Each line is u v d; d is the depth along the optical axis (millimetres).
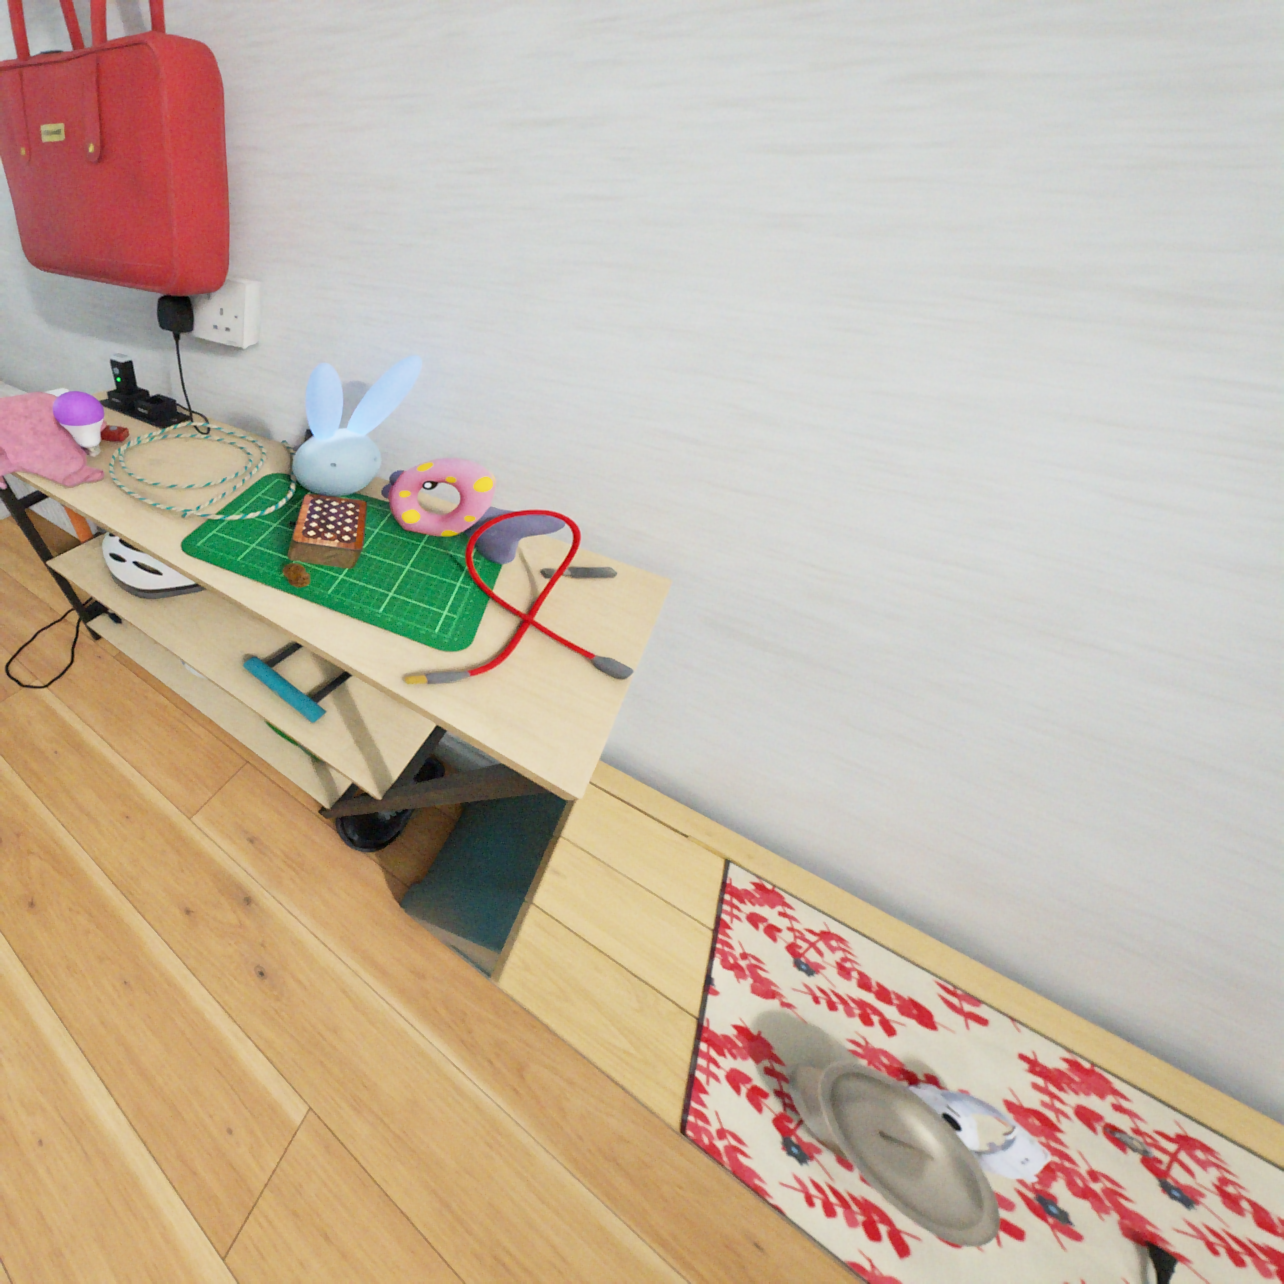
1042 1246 364
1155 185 197
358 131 356
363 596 403
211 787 1007
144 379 768
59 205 447
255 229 464
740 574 405
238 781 1017
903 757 426
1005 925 479
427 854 910
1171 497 246
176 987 761
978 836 433
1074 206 210
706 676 495
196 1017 734
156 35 322
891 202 238
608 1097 673
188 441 636
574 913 526
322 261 444
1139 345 223
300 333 516
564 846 578
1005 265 230
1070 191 209
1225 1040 421
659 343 332
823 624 391
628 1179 618
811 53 224
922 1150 377
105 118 366
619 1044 448
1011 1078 431
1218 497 238
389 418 520
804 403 308
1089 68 190
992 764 385
